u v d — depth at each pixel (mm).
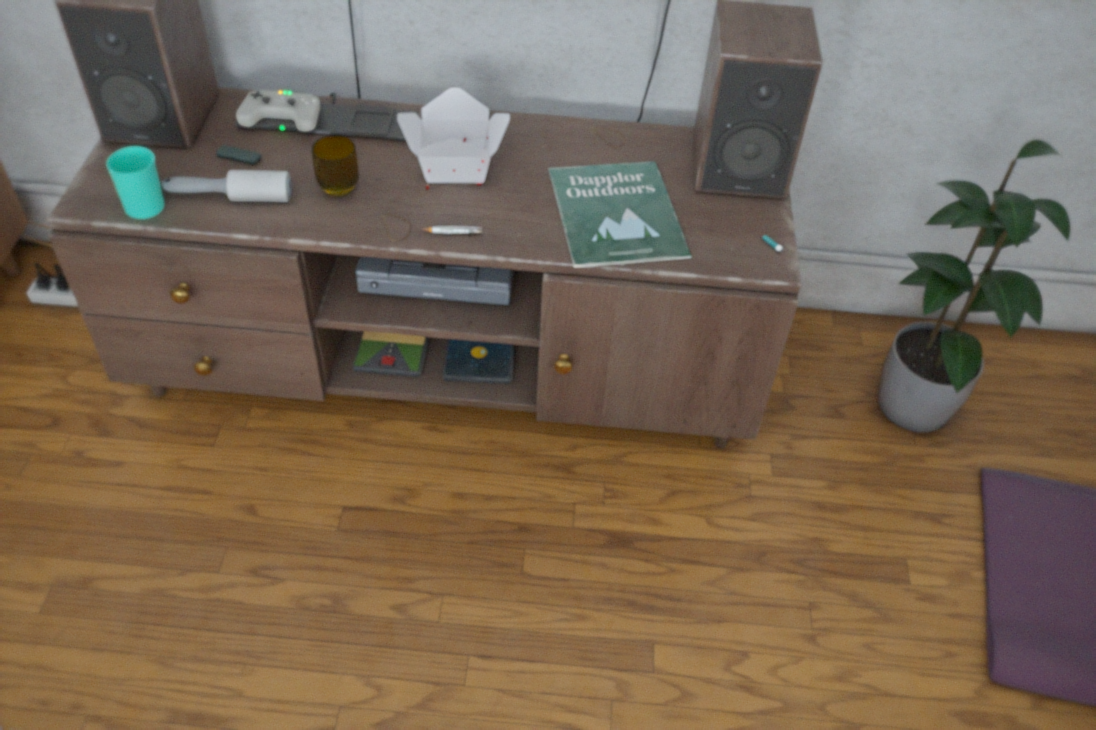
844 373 2281
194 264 1766
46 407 2117
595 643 1810
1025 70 1941
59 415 2104
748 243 1772
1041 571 1933
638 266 1719
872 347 2340
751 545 1963
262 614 1820
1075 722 1749
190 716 1689
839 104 2028
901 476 2092
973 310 2029
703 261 1734
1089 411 2236
